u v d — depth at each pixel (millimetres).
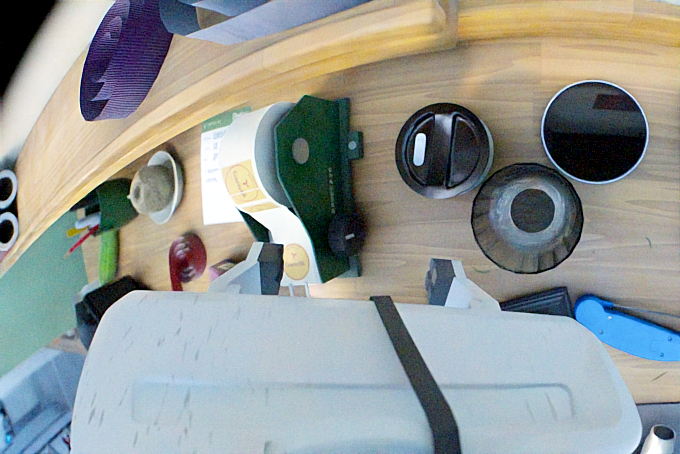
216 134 316
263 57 70
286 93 304
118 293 349
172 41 68
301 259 323
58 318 359
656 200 349
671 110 309
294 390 91
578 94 302
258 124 212
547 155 337
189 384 74
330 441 72
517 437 97
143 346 69
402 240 378
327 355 101
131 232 369
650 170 337
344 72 299
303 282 333
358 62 91
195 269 383
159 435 59
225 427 73
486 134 289
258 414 81
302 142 259
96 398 51
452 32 85
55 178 83
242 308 96
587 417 126
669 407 445
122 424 54
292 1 58
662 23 228
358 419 78
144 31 51
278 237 312
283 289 407
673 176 338
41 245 277
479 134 289
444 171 305
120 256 387
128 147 80
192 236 366
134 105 75
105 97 60
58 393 2071
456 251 382
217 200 354
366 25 69
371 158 341
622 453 113
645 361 424
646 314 401
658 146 326
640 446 472
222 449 67
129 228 366
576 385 137
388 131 329
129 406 58
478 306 158
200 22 67
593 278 387
